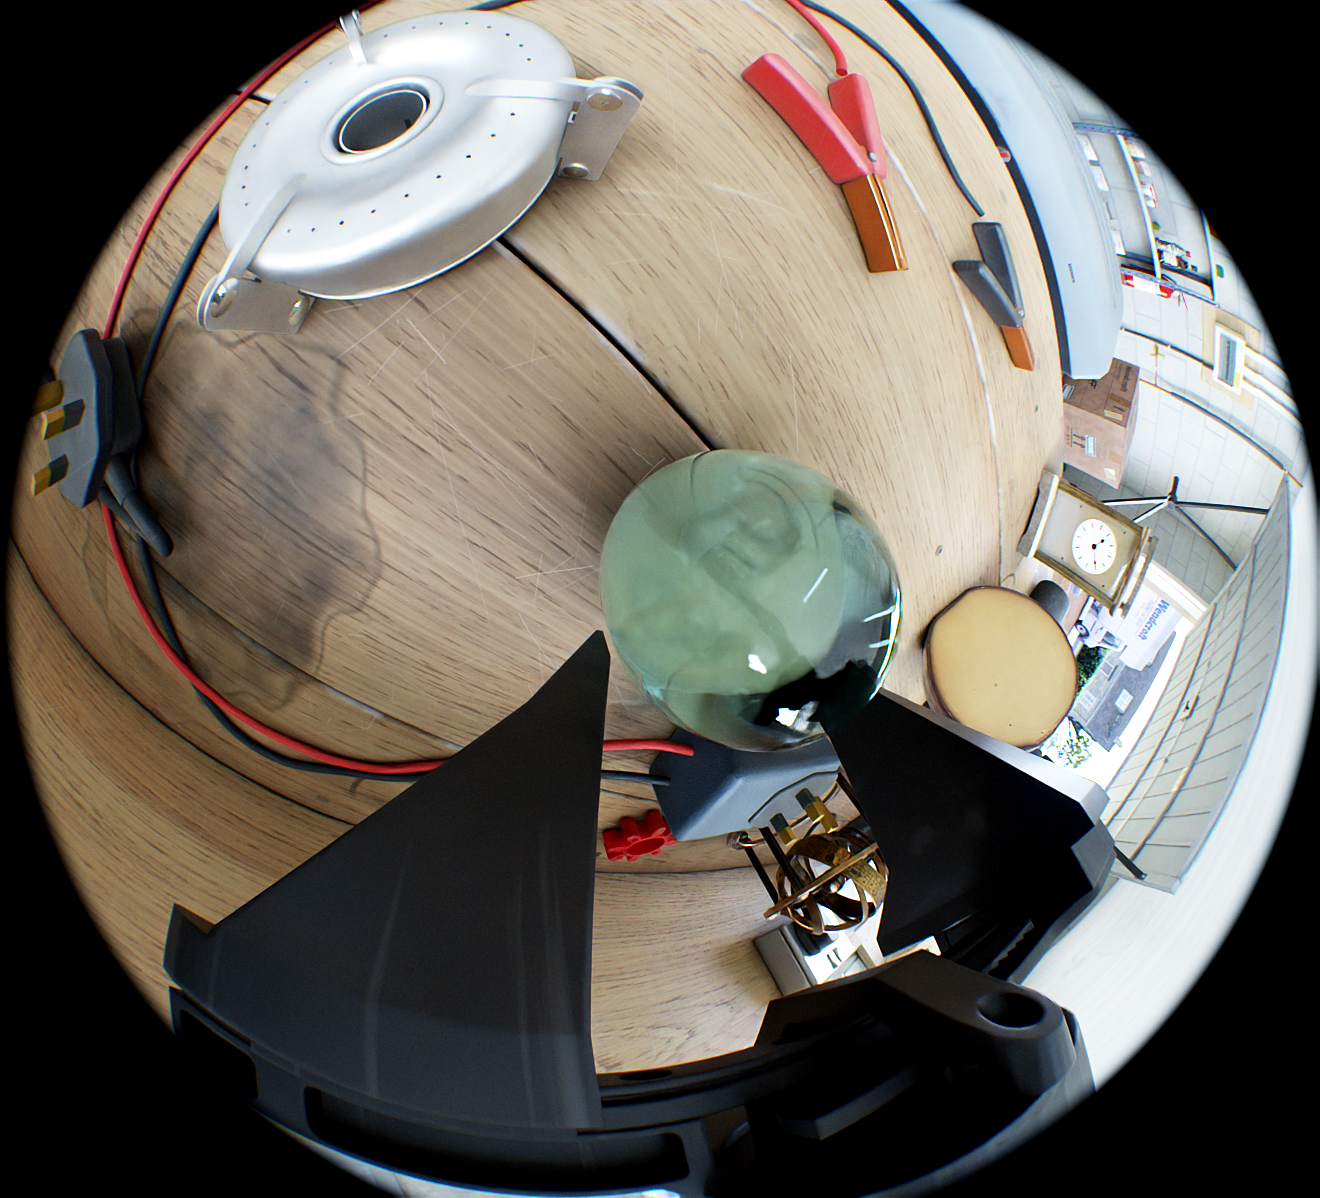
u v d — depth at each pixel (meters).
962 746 0.058
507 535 0.106
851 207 0.075
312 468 0.073
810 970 0.233
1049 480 0.203
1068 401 0.725
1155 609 4.114
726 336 0.096
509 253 0.066
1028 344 0.115
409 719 0.125
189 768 0.071
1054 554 0.216
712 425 0.110
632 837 0.204
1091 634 7.596
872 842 0.215
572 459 0.102
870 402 0.124
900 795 0.069
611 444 0.103
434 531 0.097
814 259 0.088
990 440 0.162
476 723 0.138
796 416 0.118
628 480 0.111
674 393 0.102
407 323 0.066
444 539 0.099
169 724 0.070
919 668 0.266
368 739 0.123
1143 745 0.999
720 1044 0.150
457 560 0.104
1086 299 0.353
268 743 0.103
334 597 0.092
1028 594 0.331
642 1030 0.141
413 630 0.109
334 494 0.079
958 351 0.123
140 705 0.055
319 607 0.091
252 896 0.062
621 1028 0.136
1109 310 0.320
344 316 0.057
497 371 0.082
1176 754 0.528
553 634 0.129
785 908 0.207
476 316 0.072
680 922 0.262
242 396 0.051
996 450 0.169
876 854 0.227
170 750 0.064
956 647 0.210
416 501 0.091
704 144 0.058
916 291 0.102
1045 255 0.365
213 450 0.052
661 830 0.211
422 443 0.084
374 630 0.103
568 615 0.127
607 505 0.112
